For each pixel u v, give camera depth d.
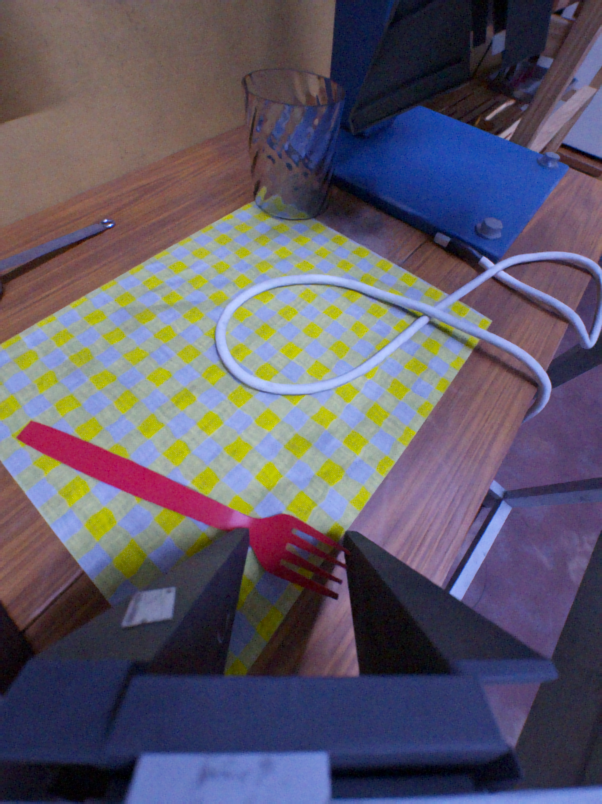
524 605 0.851
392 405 0.182
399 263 0.247
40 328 0.191
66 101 0.224
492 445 0.176
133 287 0.213
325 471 0.160
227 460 0.160
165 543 0.140
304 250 0.244
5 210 0.234
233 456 0.161
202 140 0.323
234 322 0.204
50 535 0.139
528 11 0.120
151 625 0.051
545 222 0.291
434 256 0.254
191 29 0.255
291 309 0.212
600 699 0.124
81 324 0.195
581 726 0.123
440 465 0.168
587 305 1.465
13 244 0.228
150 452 0.159
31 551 0.136
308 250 0.244
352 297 0.222
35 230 0.237
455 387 0.193
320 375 0.188
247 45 0.298
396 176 0.286
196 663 0.063
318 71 0.383
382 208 0.277
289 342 0.199
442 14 0.133
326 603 0.134
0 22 0.179
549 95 0.362
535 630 0.824
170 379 0.180
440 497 0.160
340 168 0.286
